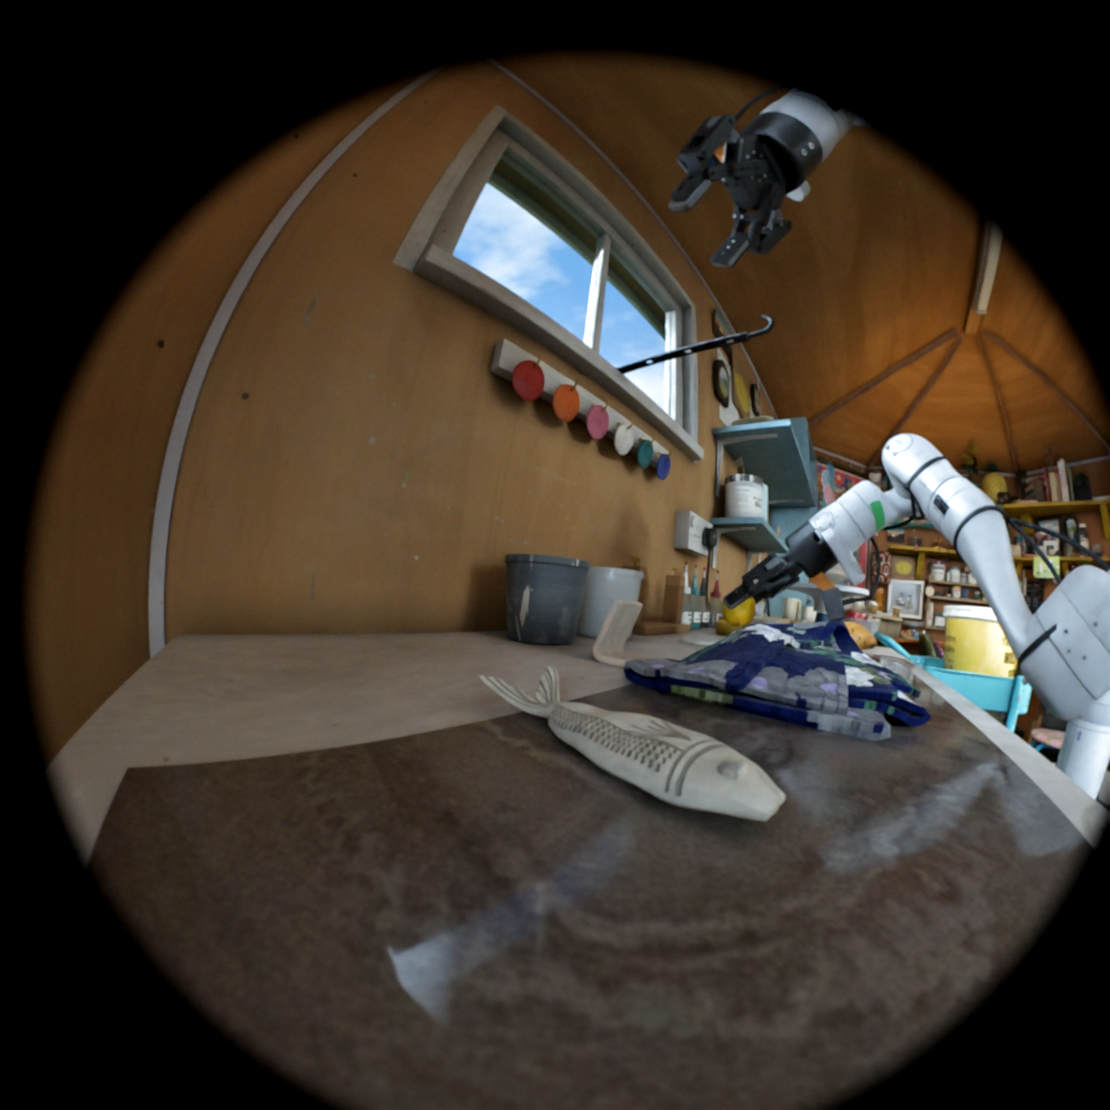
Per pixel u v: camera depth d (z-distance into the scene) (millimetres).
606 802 85
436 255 258
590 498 549
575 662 284
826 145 94
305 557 259
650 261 657
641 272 666
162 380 118
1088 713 171
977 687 528
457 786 85
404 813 68
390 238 233
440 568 370
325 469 261
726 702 171
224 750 70
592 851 65
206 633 193
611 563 607
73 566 79
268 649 189
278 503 233
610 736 108
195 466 169
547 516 484
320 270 196
